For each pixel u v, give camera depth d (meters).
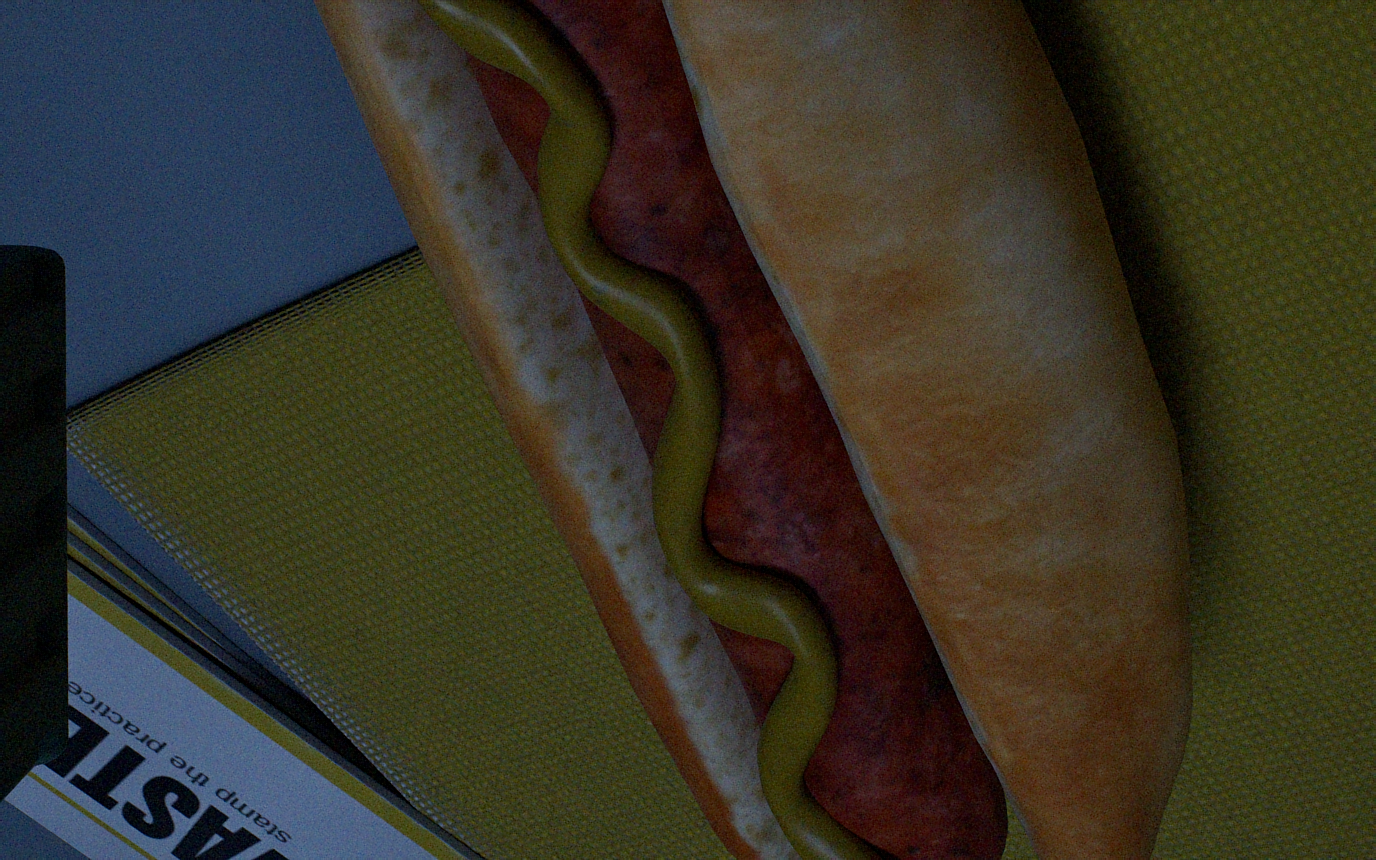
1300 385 0.265
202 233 0.304
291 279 0.305
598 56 0.212
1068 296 0.226
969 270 0.218
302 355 0.310
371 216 0.294
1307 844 0.311
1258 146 0.248
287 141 0.290
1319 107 0.243
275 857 0.377
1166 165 0.252
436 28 0.222
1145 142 0.251
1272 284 0.258
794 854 0.274
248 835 0.376
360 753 0.365
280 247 0.302
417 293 0.297
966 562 0.231
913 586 0.234
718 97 0.206
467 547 0.323
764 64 0.205
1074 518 0.234
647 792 0.345
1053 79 0.228
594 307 0.231
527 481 0.312
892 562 0.244
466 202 0.227
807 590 0.241
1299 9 0.237
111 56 0.290
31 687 0.093
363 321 0.303
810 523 0.238
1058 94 0.228
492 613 0.330
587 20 0.210
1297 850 0.312
